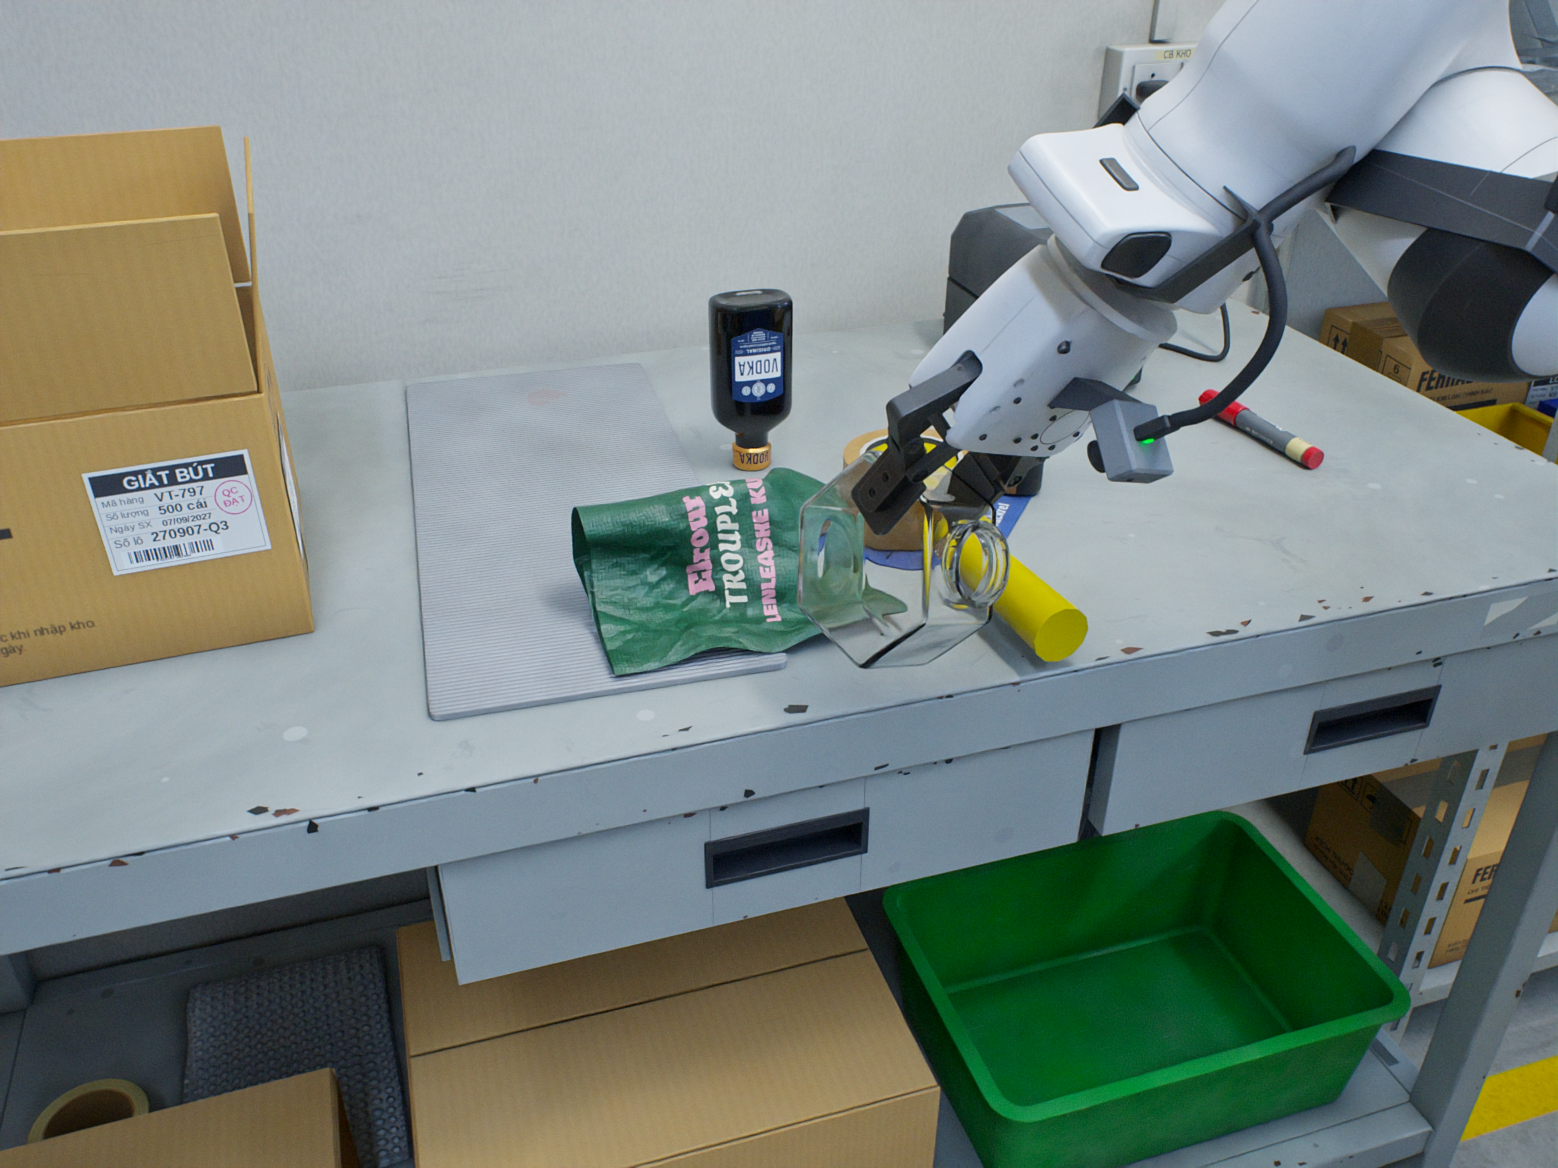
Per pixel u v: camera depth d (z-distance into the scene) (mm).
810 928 1165
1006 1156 1159
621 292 1273
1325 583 896
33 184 869
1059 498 1007
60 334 703
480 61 1133
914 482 664
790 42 1206
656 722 761
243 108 1095
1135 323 595
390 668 810
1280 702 893
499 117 1160
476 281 1225
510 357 1271
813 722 768
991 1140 1172
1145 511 988
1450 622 897
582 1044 1056
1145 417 616
